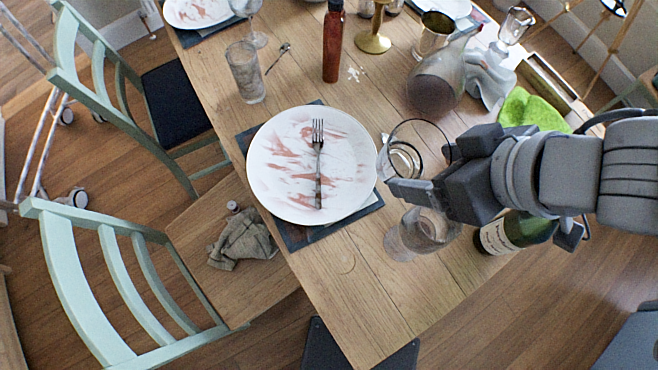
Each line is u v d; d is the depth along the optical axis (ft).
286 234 1.932
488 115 2.328
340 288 1.830
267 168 2.066
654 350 0.616
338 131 2.181
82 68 5.612
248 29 2.619
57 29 2.053
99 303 3.924
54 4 2.109
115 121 2.465
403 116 2.296
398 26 2.671
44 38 6.067
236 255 2.688
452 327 3.960
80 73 5.564
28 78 5.565
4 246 4.126
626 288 4.085
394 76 2.439
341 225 1.961
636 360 2.794
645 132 0.398
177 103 3.331
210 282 2.736
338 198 1.999
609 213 0.457
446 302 1.800
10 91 5.436
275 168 2.075
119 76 2.997
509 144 0.753
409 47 2.572
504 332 3.913
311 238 1.926
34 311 3.771
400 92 2.380
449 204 0.884
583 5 5.439
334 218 1.899
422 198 1.007
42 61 5.753
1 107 5.265
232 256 2.693
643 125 0.402
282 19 2.671
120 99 2.856
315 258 1.896
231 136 2.202
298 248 1.901
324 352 3.140
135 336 3.787
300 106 2.193
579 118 2.367
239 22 2.633
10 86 5.495
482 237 1.809
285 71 2.434
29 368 3.406
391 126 2.259
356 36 2.572
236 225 2.737
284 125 2.171
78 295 1.414
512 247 1.570
